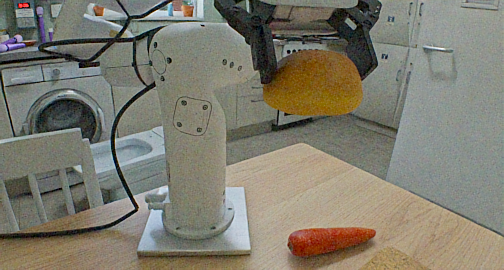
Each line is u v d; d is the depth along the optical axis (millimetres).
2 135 1480
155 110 2033
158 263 402
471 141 1313
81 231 442
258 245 446
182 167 405
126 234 453
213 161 414
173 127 385
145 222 483
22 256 385
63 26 471
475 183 1329
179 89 355
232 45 385
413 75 1483
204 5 2585
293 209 536
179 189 422
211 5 2627
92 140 1781
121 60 438
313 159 735
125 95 1866
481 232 477
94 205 598
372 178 655
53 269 372
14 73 1424
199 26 360
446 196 1460
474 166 1320
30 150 510
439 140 1440
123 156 1676
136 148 1709
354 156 2458
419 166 1555
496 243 448
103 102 1790
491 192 1272
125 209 513
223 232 454
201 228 446
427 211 539
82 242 427
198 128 382
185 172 407
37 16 1826
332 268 407
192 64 340
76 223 467
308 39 2863
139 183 1552
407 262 412
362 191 602
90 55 533
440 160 1455
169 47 335
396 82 2710
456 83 1318
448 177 1435
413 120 1534
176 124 381
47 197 1702
